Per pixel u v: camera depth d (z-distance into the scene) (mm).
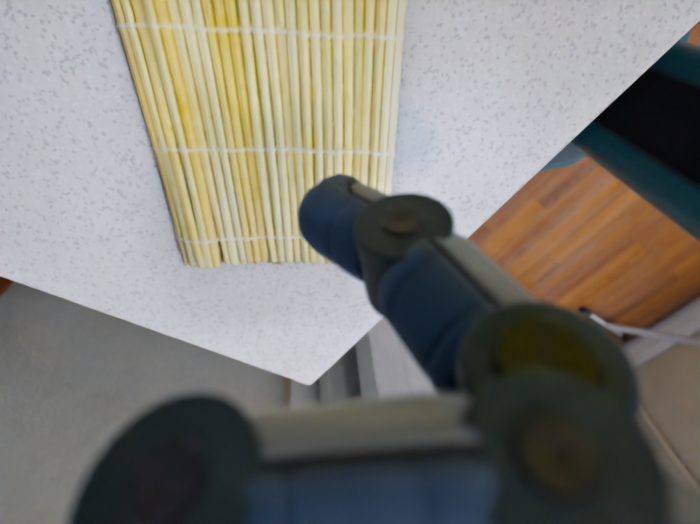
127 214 218
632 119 683
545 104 203
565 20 181
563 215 1371
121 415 432
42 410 391
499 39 183
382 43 170
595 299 1645
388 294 57
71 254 230
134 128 191
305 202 74
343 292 268
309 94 182
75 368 436
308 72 176
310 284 261
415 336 52
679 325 1704
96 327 481
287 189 210
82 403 417
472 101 199
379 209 65
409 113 199
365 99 185
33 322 441
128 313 261
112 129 191
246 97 182
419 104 197
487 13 176
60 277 239
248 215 218
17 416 376
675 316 1730
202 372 528
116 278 243
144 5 154
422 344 51
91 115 186
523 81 195
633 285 1616
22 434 369
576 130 213
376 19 166
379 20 165
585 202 1347
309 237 73
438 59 185
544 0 175
